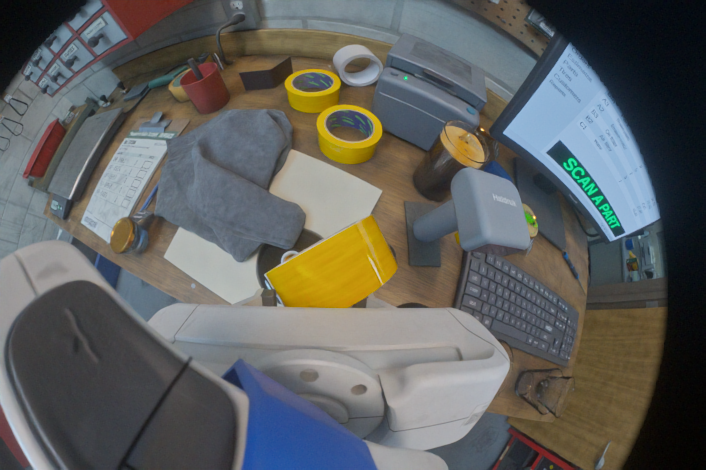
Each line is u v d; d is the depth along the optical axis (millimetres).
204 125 359
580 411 447
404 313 125
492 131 217
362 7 186
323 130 301
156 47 316
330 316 124
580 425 395
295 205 312
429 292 322
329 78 315
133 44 263
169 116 380
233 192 285
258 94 365
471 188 146
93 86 422
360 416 83
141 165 369
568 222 300
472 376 65
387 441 79
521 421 921
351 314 126
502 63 158
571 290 292
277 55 375
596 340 502
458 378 65
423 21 169
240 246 308
